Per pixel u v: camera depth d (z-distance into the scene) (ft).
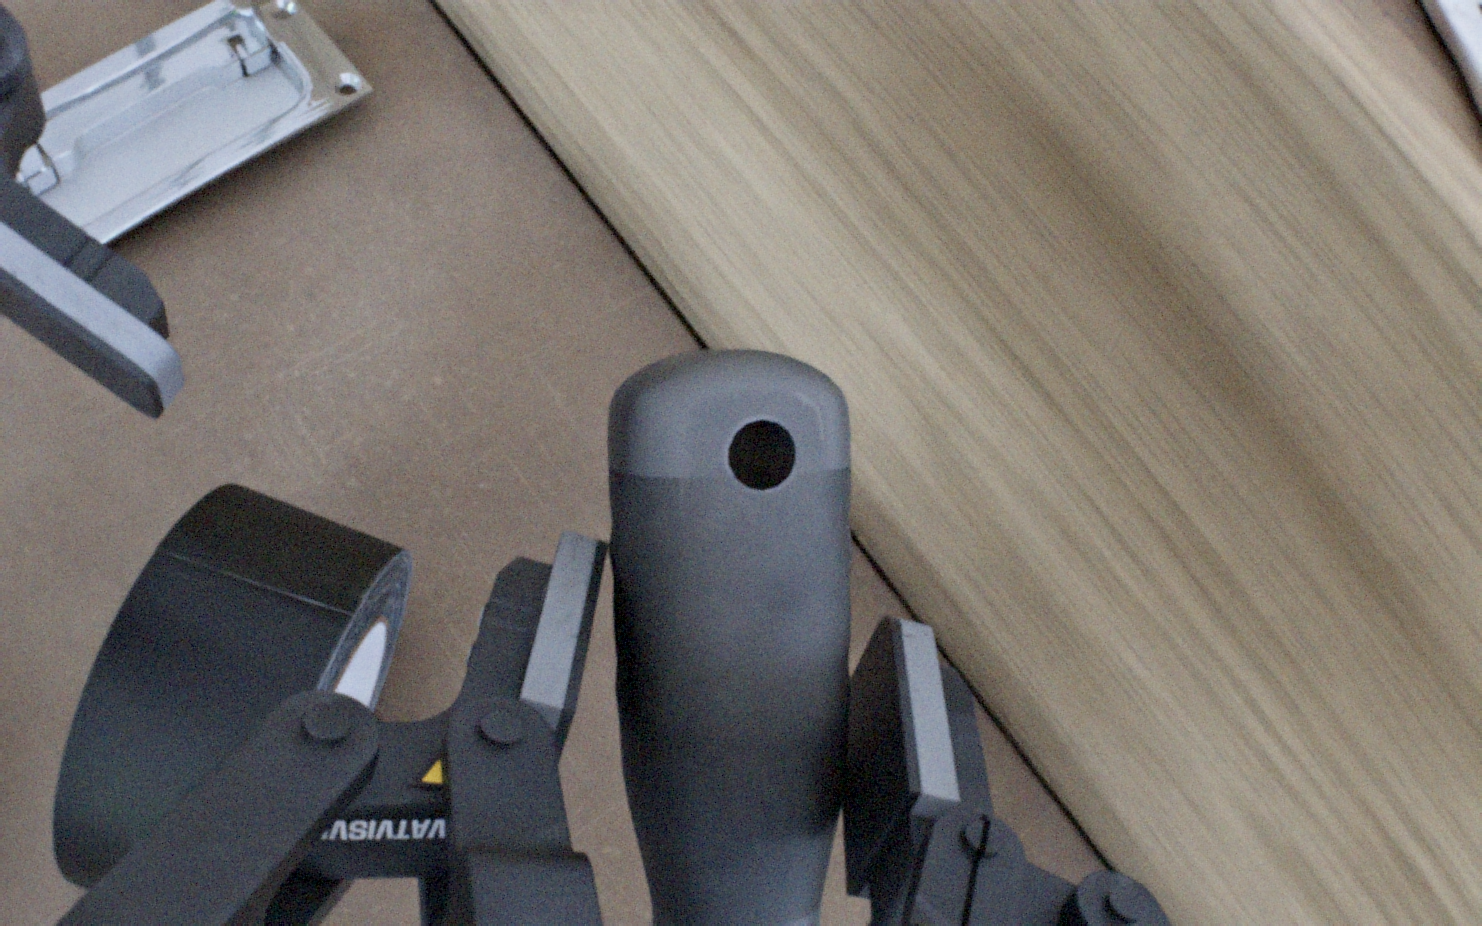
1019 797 1.367
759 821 0.523
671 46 1.197
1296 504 0.847
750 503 0.505
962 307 1.050
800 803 0.528
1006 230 0.950
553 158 1.547
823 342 1.272
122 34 1.475
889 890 0.481
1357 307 0.717
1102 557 1.076
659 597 0.511
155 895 0.333
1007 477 1.132
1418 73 1.881
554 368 1.436
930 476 1.242
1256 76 0.689
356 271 1.426
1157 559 1.013
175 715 0.843
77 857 0.865
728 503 0.503
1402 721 0.862
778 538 0.511
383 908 1.175
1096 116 0.811
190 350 1.344
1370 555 0.811
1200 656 1.032
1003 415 1.085
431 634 1.290
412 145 1.506
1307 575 0.874
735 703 0.512
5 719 1.151
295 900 0.417
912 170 1.004
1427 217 0.643
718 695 0.511
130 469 1.279
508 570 0.537
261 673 0.867
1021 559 1.186
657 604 0.512
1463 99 1.889
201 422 1.317
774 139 1.142
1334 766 0.955
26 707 1.161
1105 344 0.927
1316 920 1.083
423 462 1.359
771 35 1.056
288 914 0.411
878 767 0.525
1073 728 1.275
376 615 1.031
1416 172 0.633
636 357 1.465
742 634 0.509
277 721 0.405
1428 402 0.707
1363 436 0.764
